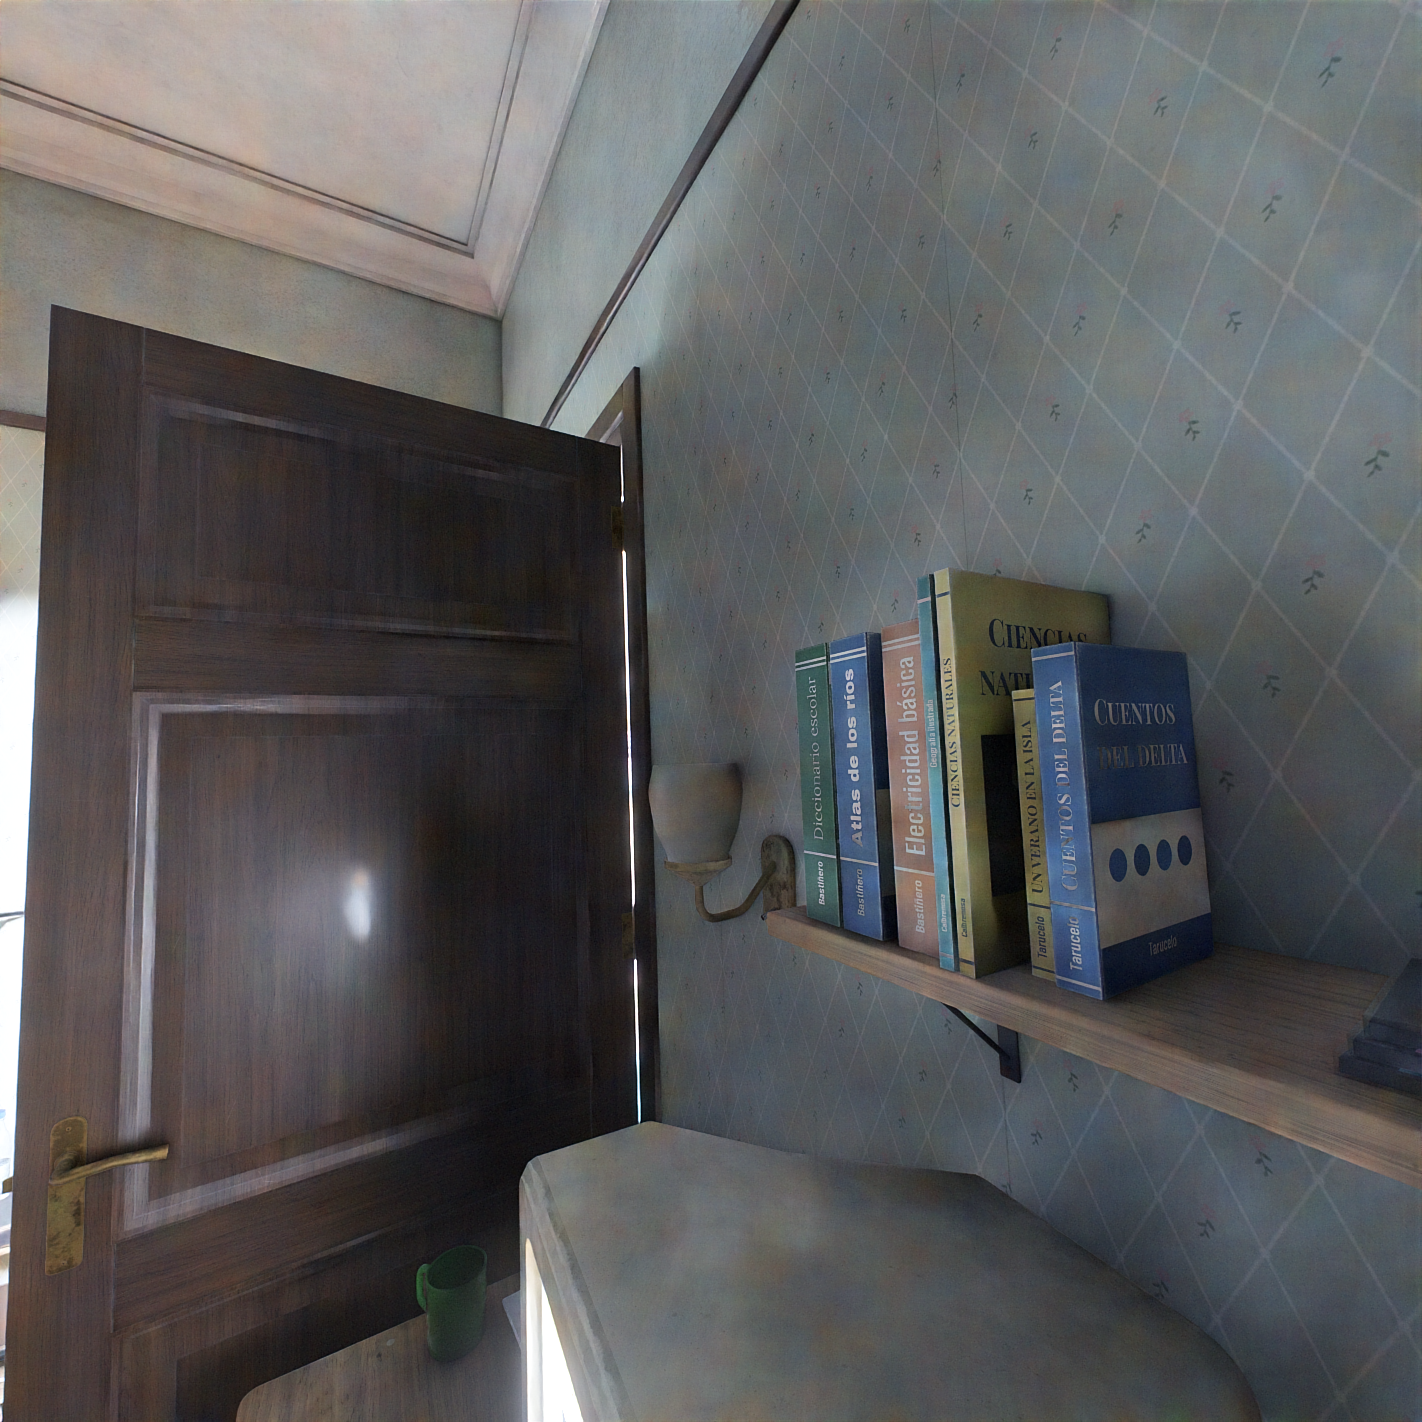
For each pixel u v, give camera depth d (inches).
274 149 81.13
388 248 94.26
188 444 41.42
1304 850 16.41
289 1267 40.34
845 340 31.76
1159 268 19.43
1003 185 24.10
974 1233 17.43
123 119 76.75
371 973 44.35
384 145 81.14
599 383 63.17
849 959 19.47
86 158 78.09
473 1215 46.75
